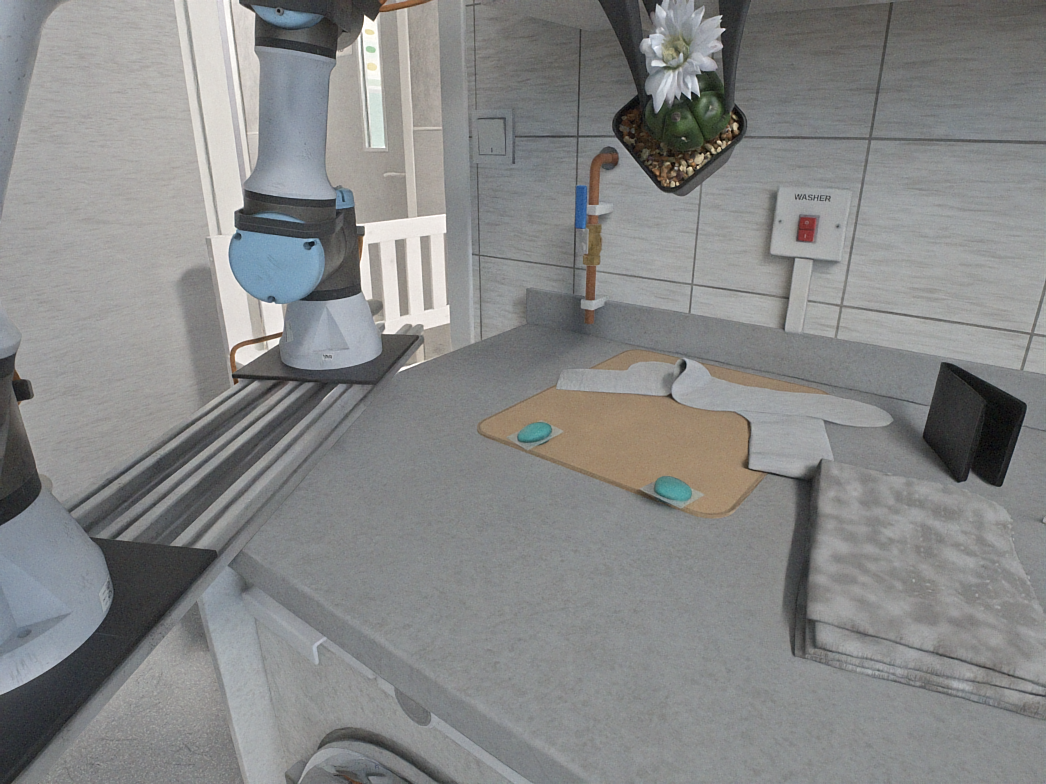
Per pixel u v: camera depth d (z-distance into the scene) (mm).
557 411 723
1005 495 552
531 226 1042
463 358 907
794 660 379
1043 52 602
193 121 1623
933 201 696
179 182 1588
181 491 508
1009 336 688
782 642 393
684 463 607
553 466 610
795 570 460
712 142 469
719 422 693
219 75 1649
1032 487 564
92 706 336
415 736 563
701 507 534
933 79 664
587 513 533
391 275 2041
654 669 375
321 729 693
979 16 624
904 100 685
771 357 839
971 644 357
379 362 783
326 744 664
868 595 400
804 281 790
